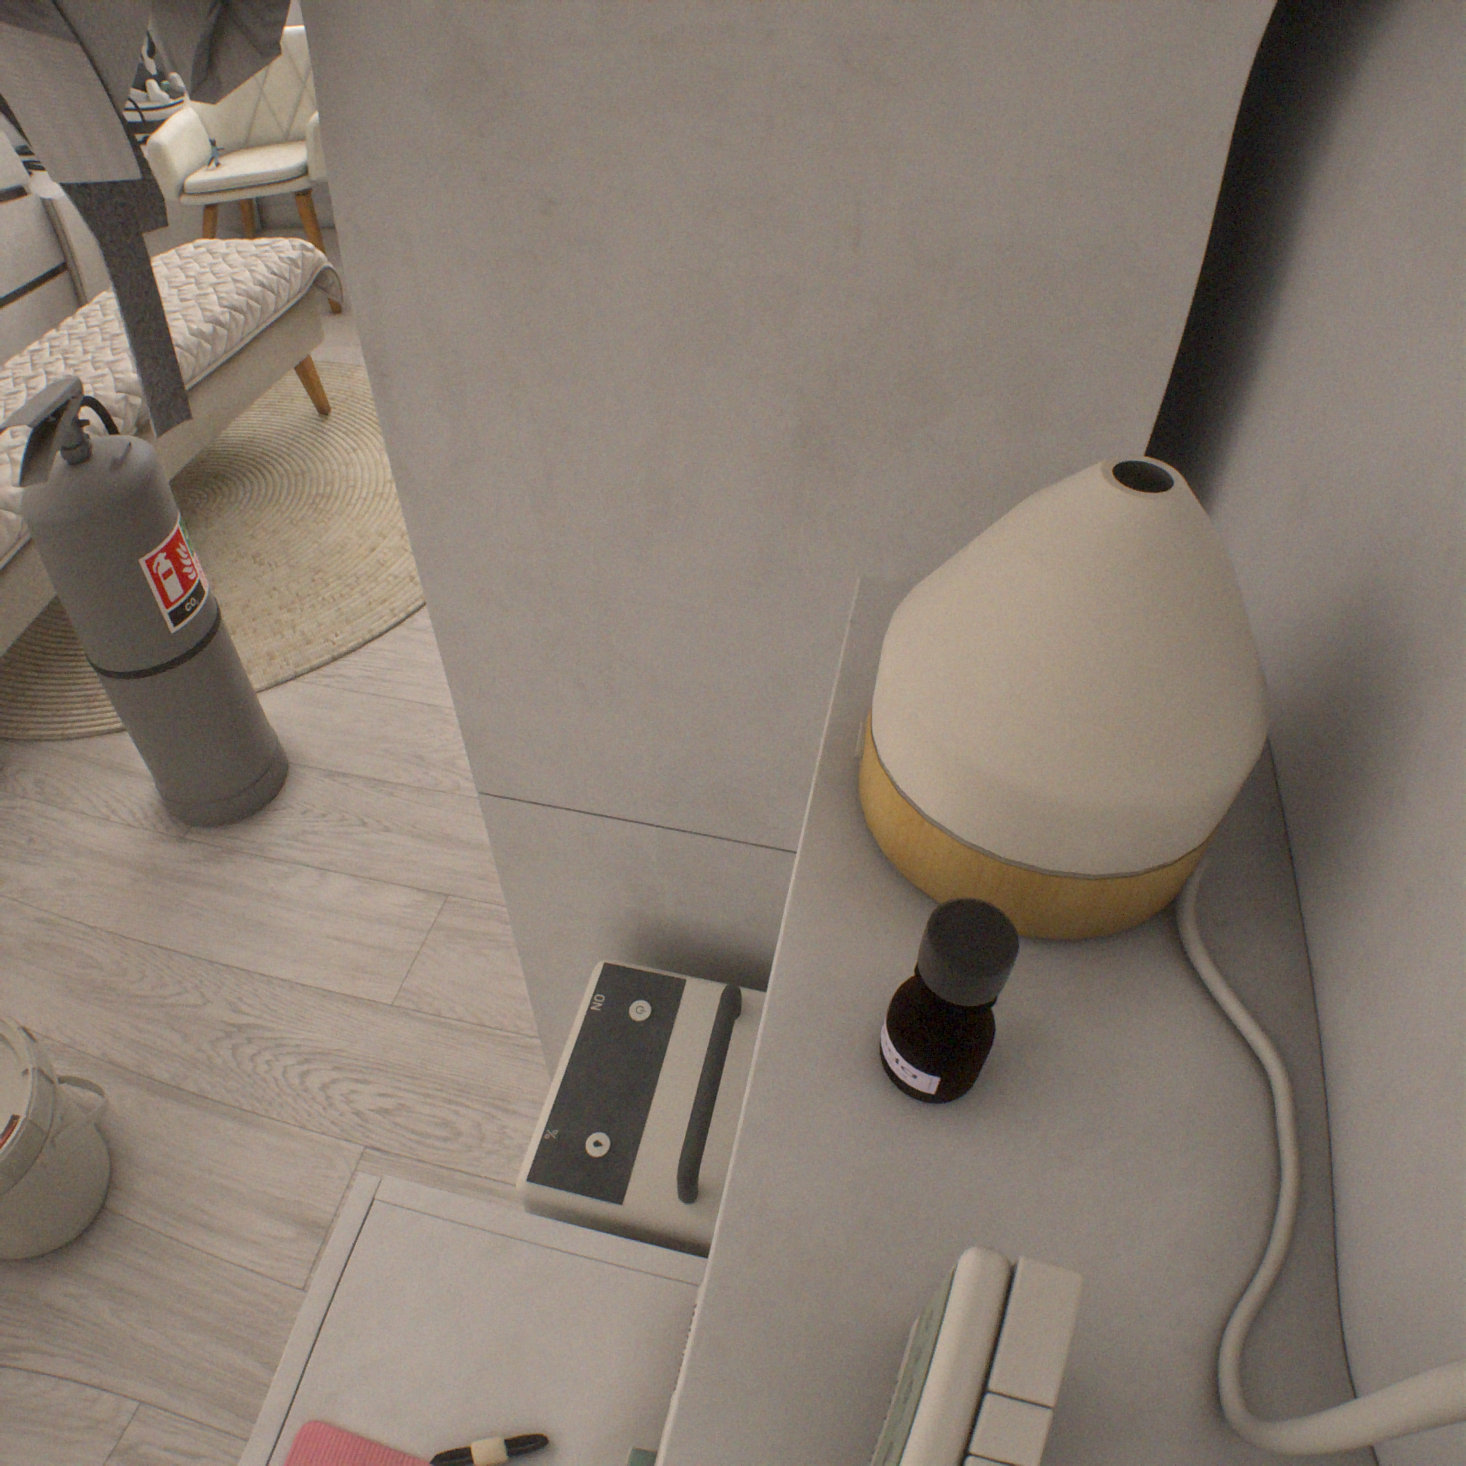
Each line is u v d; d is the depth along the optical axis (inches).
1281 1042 11.33
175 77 115.42
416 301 19.71
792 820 28.82
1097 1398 8.69
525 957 38.62
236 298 77.72
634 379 19.90
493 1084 50.83
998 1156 10.43
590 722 27.71
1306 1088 10.91
